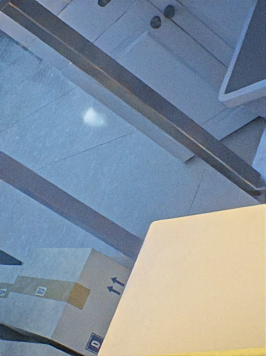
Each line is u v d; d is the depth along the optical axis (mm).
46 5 1536
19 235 2822
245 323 225
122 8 1505
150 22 1491
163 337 262
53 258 1407
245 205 1534
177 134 1014
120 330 292
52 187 1186
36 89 4303
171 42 1569
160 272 293
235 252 255
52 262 1398
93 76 949
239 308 233
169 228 310
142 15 1510
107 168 2407
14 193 3276
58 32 893
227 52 1554
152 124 1817
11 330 1728
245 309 230
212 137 1038
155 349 261
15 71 5492
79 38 913
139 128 1834
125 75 952
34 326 1284
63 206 1193
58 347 1382
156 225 322
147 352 265
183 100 1714
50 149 3185
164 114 985
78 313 1235
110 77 936
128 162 2275
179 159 1911
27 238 2710
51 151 3150
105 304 1273
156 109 977
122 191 2175
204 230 283
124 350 280
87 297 1251
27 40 1639
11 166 1142
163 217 1837
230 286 245
